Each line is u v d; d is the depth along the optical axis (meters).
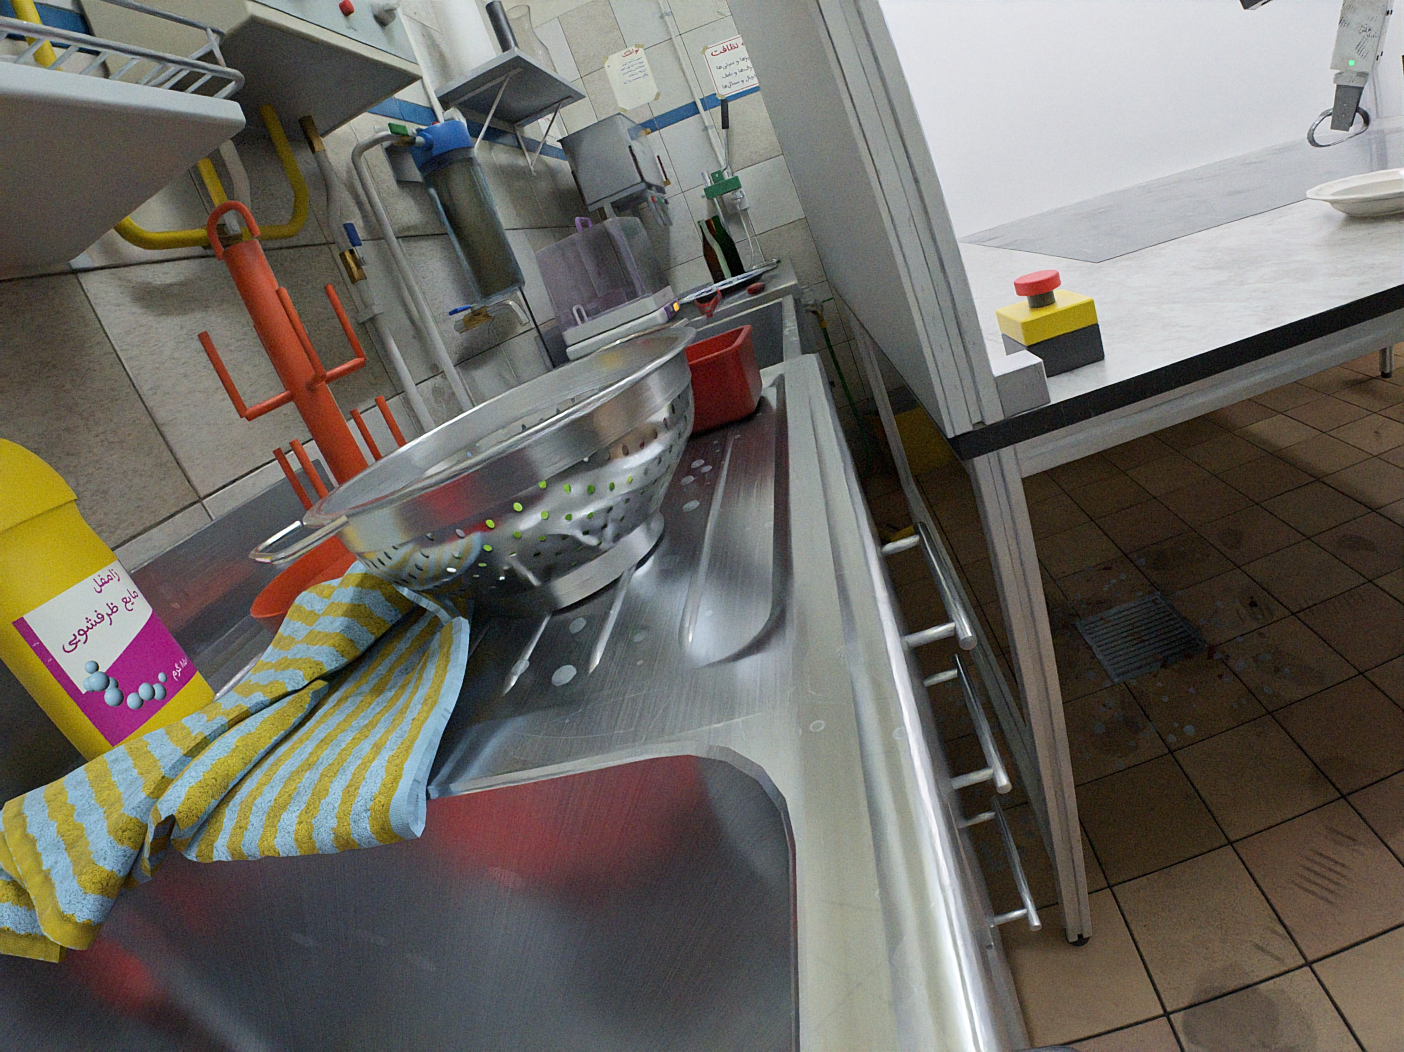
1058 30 1.425
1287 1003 0.588
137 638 0.325
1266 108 1.467
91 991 0.237
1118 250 0.869
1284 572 1.227
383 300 0.922
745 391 0.515
